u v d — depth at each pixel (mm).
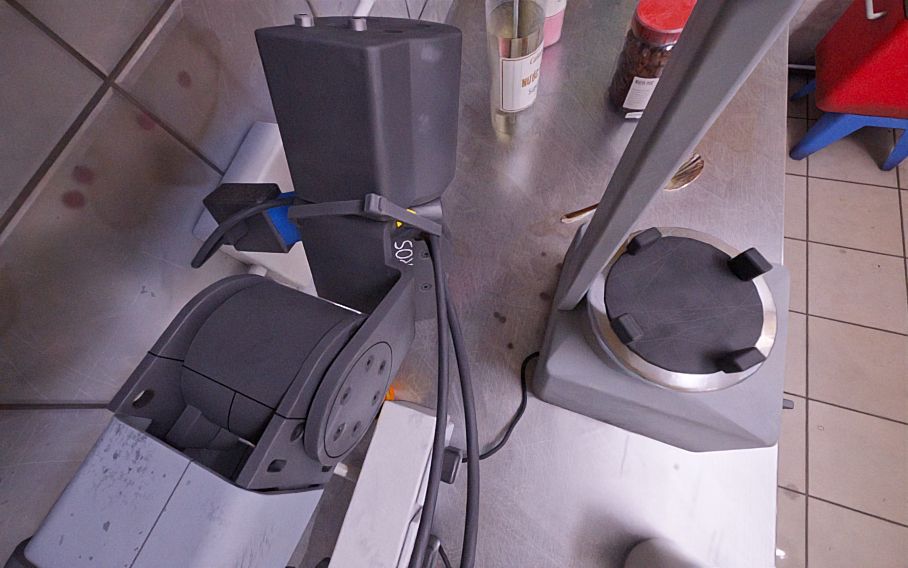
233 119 296
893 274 1231
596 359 346
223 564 88
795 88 1534
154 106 238
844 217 1320
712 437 344
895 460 1061
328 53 98
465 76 695
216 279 317
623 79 558
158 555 87
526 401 472
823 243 1302
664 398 330
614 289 322
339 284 165
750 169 540
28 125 185
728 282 309
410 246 164
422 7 566
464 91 682
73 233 213
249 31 291
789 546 1032
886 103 1156
